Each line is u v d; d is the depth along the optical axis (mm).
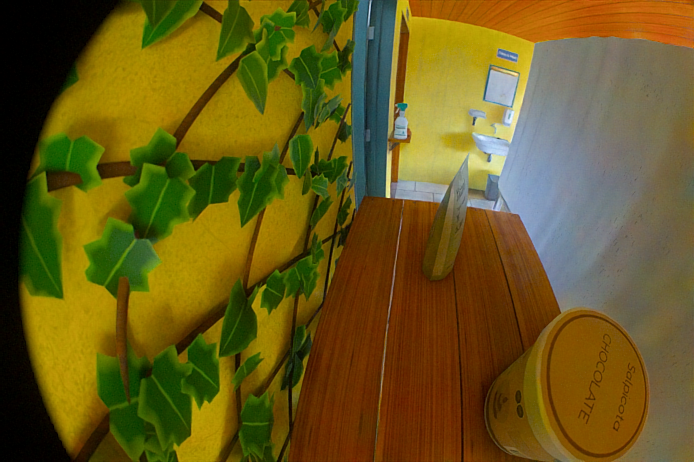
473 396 336
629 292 392
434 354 387
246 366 195
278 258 324
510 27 1250
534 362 201
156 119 69
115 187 52
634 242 388
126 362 55
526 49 1591
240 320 189
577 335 218
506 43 1589
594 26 536
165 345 107
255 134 208
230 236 204
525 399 198
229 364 198
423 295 475
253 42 107
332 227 584
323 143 427
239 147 187
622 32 398
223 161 149
